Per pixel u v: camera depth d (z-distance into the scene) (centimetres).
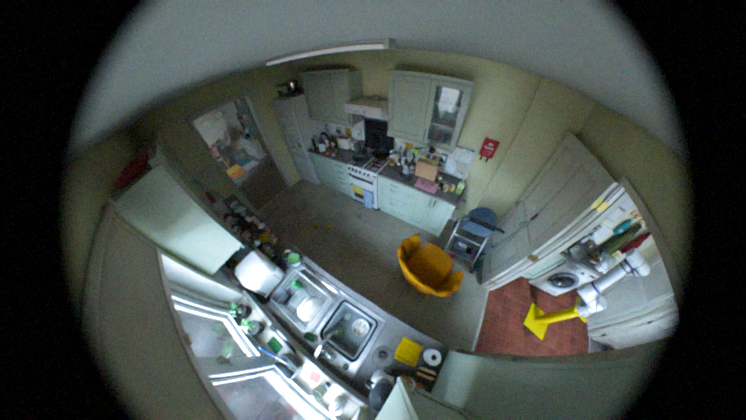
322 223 288.2
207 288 78.9
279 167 310.7
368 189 268.1
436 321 186.7
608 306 124.0
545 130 122.1
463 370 68.2
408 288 215.4
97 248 14.4
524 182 170.1
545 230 119.1
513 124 142.4
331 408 60.7
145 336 18.0
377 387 63.8
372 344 104.3
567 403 16.0
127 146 66.0
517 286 206.6
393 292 212.4
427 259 191.6
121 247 26.1
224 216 173.7
